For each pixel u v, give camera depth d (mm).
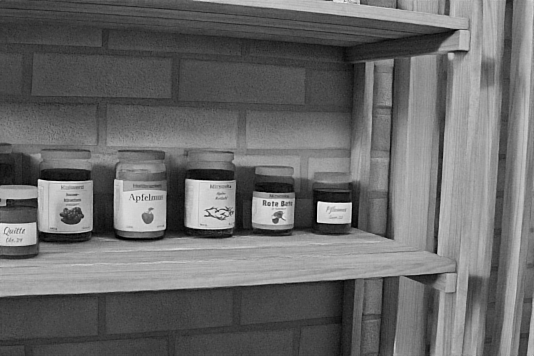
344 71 1336
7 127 1114
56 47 1134
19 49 1111
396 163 1363
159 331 1249
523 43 1109
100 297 1203
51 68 1130
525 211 1118
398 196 1357
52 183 1034
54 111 1140
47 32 1121
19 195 914
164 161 1219
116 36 1166
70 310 1181
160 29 1144
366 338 1411
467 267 1039
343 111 1345
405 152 1333
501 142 1493
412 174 1340
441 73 1350
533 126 1107
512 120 1137
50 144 1145
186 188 1158
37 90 1125
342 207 1219
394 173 1370
